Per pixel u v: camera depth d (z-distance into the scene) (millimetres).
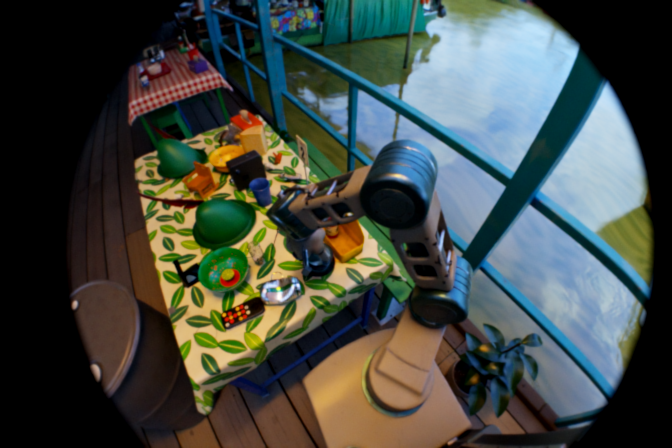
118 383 614
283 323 754
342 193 370
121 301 761
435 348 535
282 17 4952
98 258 1652
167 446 1056
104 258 1658
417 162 320
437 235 388
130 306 758
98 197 2017
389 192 316
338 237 947
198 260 863
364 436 497
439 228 442
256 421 1183
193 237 907
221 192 1063
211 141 1284
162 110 2059
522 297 1069
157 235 915
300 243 639
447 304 458
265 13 1582
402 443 491
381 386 491
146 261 1673
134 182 2142
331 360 585
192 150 1135
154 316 862
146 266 1650
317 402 531
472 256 1044
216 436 1131
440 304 466
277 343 776
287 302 794
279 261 879
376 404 533
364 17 5964
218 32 2928
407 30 6957
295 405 1243
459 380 1206
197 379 644
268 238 934
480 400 1033
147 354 746
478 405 1026
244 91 3141
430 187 325
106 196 2026
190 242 905
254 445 1120
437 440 496
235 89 3265
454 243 1237
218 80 1896
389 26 6560
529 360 875
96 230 1800
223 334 723
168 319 983
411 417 522
